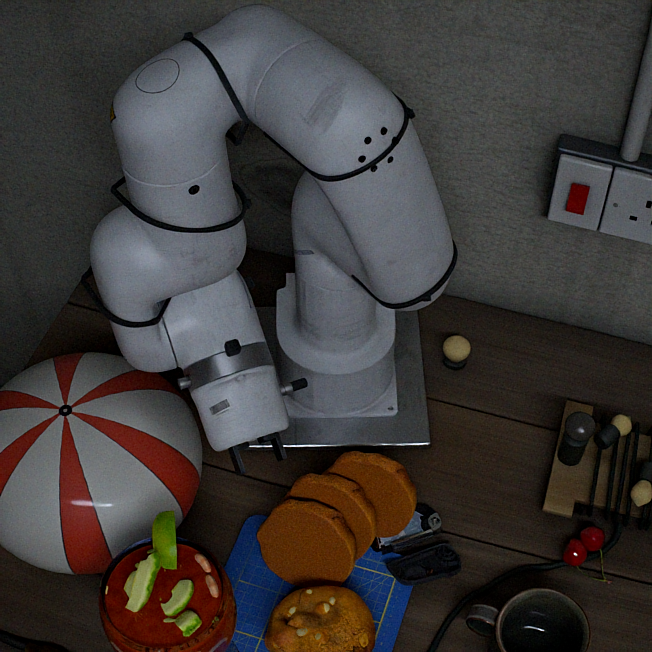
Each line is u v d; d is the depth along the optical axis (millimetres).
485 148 981
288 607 831
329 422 1021
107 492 801
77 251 1331
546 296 1106
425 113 973
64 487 795
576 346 1099
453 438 1018
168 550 732
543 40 865
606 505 933
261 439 841
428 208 722
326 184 659
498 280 1113
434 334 1111
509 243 1066
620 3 809
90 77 1081
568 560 902
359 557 898
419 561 909
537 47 873
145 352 809
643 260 1018
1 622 875
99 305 776
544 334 1111
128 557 742
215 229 730
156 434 839
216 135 679
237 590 900
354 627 817
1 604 887
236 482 983
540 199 1006
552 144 949
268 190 1126
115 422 828
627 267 1033
